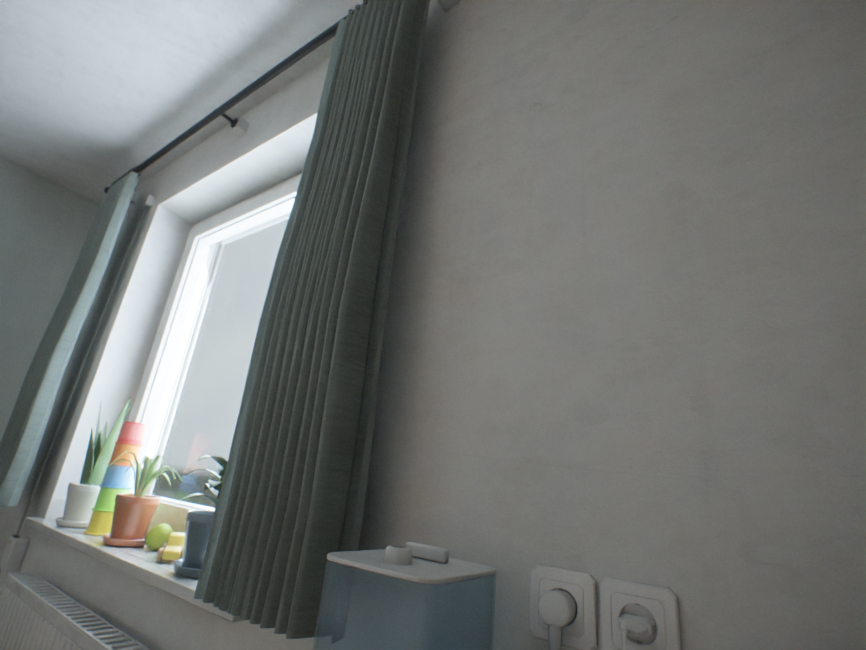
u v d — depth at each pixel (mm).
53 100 1766
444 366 766
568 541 561
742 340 528
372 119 924
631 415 570
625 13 807
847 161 527
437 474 701
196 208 1961
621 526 533
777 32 631
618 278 643
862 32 566
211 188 1809
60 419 1660
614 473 558
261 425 772
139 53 1524
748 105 620
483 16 1056
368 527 741
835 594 412
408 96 960
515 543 597
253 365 854
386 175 877
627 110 733
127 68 1588
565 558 556
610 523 541
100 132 1920
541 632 533
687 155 647
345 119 992
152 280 1908
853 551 415
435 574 440
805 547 435
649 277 618
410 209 962
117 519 1215
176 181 1935
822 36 593
